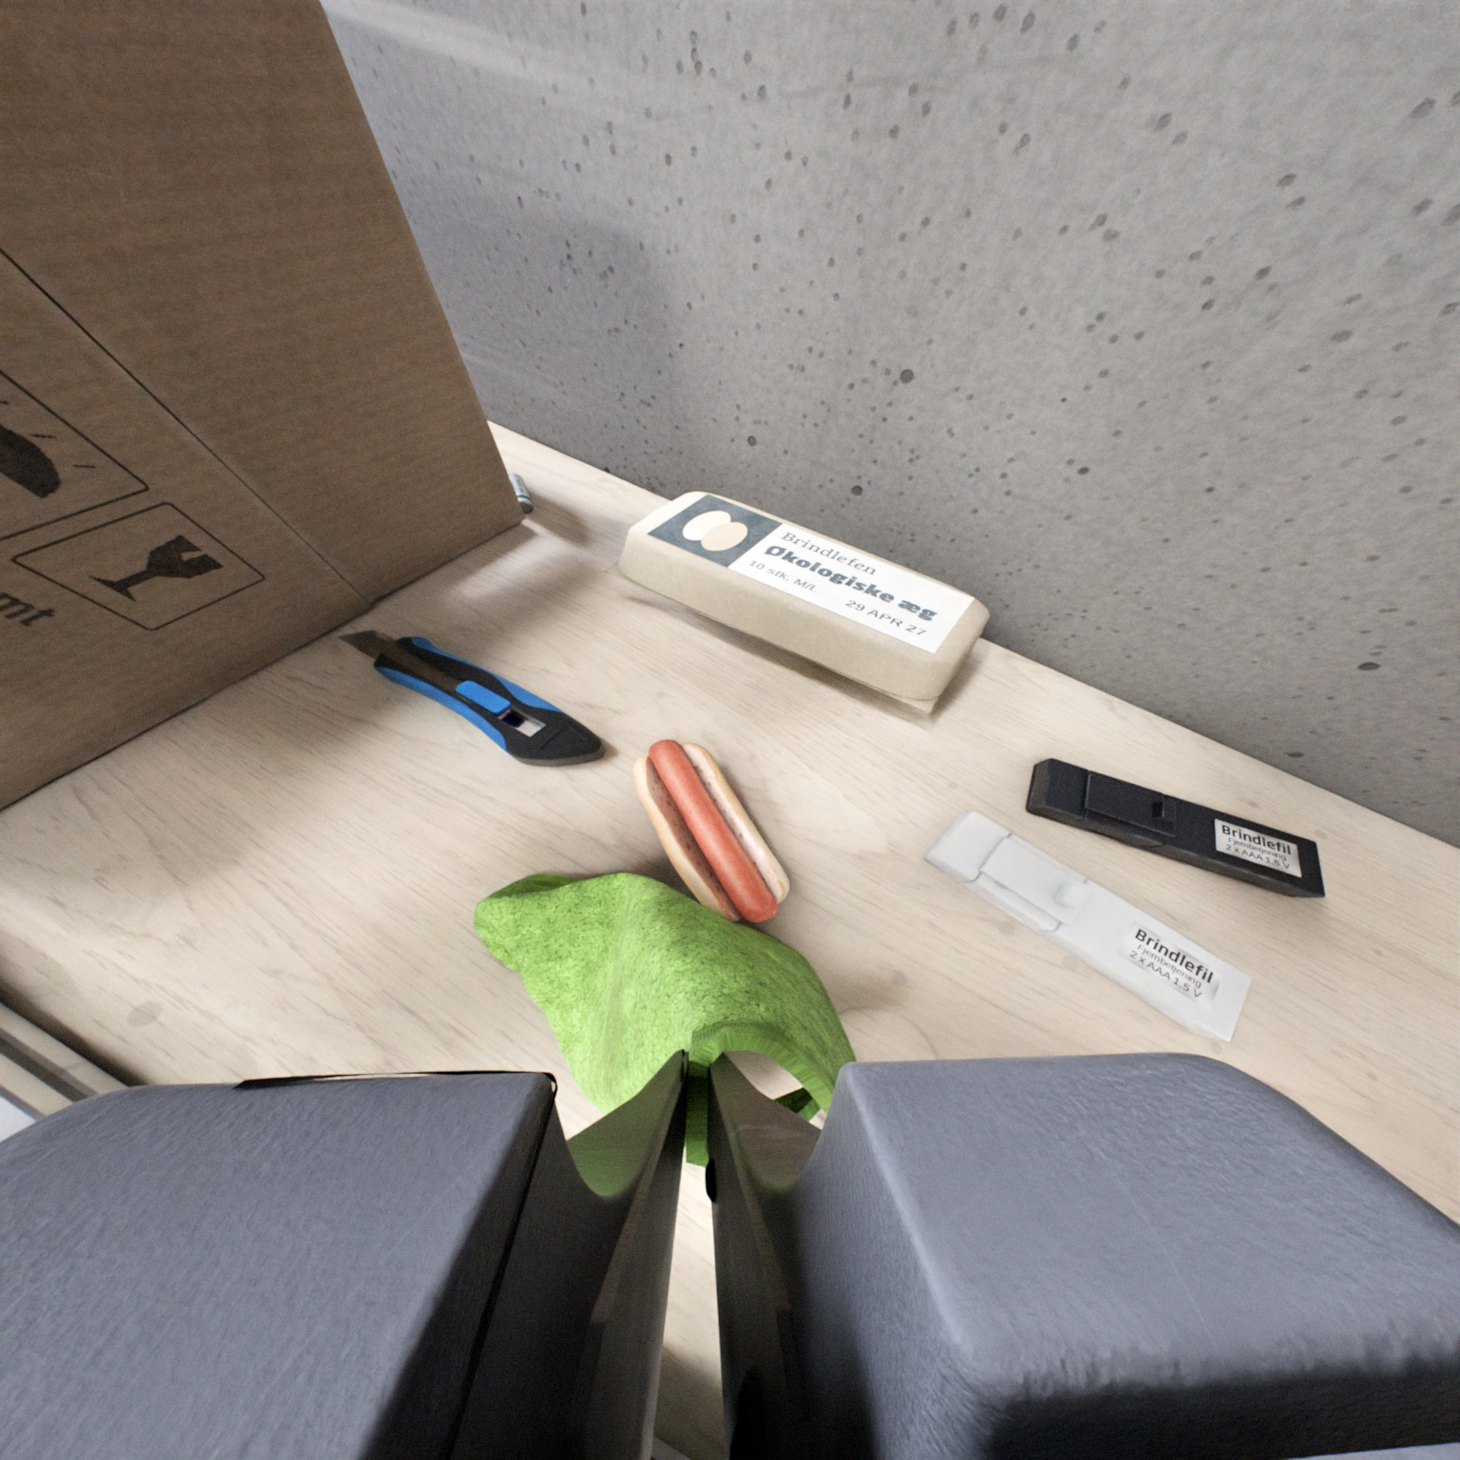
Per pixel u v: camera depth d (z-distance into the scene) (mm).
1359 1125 232
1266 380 194
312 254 196
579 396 381
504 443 441
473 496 329
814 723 318
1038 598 328
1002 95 169
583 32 209
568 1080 207
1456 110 135
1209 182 163
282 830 247
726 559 293
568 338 341
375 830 252
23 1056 182
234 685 286
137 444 192
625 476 432
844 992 237
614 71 214
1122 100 159
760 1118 62
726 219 238
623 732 299
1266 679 296
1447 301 160
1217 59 145
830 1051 132
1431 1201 219
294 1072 199
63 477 183
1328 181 153
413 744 279
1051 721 342
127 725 254
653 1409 58
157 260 168
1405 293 162
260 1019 206
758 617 298
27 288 153
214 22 149
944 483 294
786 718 318
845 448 307
